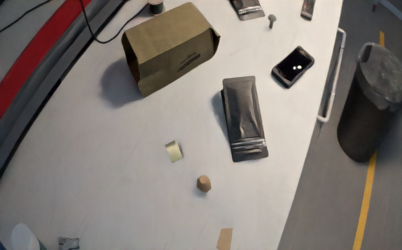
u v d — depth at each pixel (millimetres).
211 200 808
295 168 855
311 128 919
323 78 1018
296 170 852
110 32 1105
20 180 811
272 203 805
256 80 1003
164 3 1185
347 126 1848
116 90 974
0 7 911
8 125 885
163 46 915
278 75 993
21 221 750
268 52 1066
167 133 902
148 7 1173
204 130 909
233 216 788
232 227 774
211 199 809
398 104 1498
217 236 762
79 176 829
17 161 841
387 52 1697
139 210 789
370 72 1843
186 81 995
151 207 794
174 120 923
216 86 987
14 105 921
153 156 865
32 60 814
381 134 1702
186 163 857
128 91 972
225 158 867
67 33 1078
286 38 1104
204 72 1014
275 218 785
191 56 976
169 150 861
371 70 1831
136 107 943
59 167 839
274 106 955
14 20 856
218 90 980
